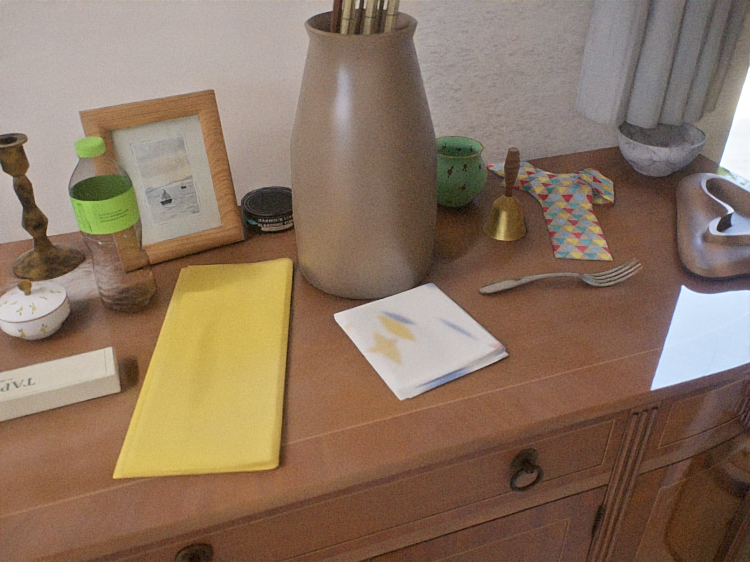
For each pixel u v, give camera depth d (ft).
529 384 2.188
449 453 1.980
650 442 2.489
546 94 3.601
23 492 1.848
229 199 2.854
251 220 2.998
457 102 3.453
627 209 3.181
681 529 3.019
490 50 3.355
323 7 2.980
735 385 2.497
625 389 2.165
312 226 2.448
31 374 2.129
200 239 2.849
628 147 3.380
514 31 3.342
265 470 1.904
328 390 2.173
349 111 2.193
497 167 3.563
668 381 2.194
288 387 2.187
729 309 2.518
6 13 2.604
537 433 2.070
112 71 2.840
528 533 2.562
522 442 2.225
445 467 2.161
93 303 2.586
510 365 2.267
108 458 1.946
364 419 2.065
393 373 2.211
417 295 2.558
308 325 2.459
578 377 2.214
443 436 2.005
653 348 2.334
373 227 2.372
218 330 2.418
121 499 1.826
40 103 2.816
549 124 3.713
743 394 2.572
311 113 2.266
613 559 2.914
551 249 2.886
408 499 2.193
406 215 2.397
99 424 2.058
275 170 3.328
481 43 3.319
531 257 2.834
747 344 2.347
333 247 2.440
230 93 3.051
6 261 2.845
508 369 2.250
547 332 2.413
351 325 2.419
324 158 2.276
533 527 2.546
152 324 2.472
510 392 2.158
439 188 3.101
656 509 2.800
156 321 2.487
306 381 2.210
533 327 2.438
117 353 2.337
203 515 1.786
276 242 2.956
